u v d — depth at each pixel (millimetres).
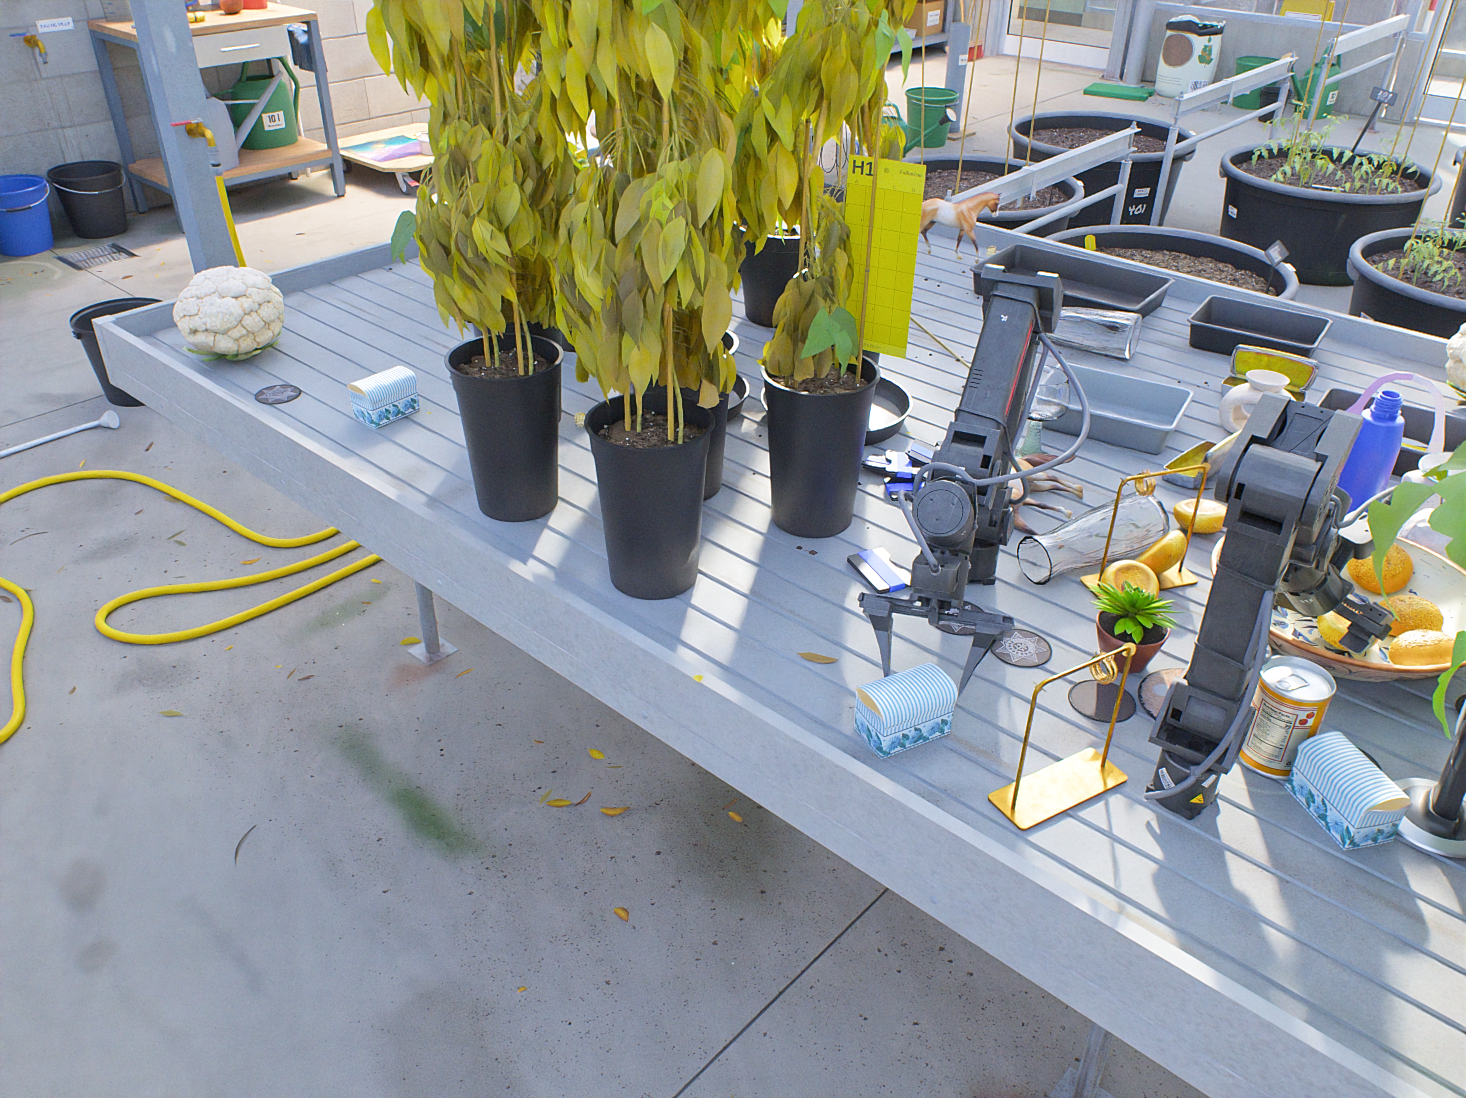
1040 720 1329
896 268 1495
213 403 1938
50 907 2033
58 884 2076
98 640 2667
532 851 2152
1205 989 986
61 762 2334
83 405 3671
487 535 1645
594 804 2253
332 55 5745
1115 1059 1810
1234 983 984
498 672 2586
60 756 2349
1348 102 7215
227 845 2156
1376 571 1009
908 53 1320
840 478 1594
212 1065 1786
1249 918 1097
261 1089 1754
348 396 2014
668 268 1237
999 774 1259
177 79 3499
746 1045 1824
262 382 2057
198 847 2152
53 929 1995
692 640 1447
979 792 1232
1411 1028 1001
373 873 2104
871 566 1571
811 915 2036
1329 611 1348
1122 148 4279
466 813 2230
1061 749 1289
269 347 2194
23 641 2634
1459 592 1466
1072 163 4033
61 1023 1844
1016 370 1339
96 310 3674
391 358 2149
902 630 1468
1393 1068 969
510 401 1556
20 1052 1801
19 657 2583
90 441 3471
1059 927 1076
